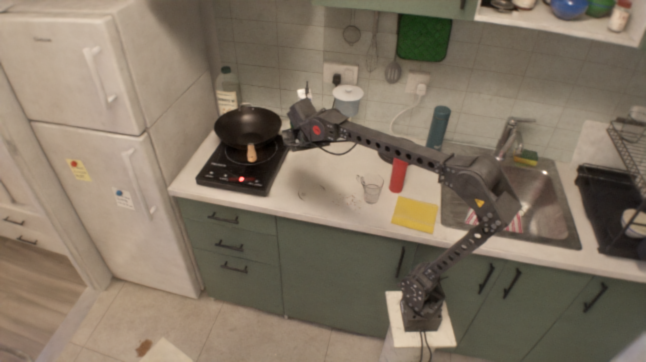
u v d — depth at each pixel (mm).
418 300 1002
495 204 700
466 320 1588
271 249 1596
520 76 1450
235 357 1847
